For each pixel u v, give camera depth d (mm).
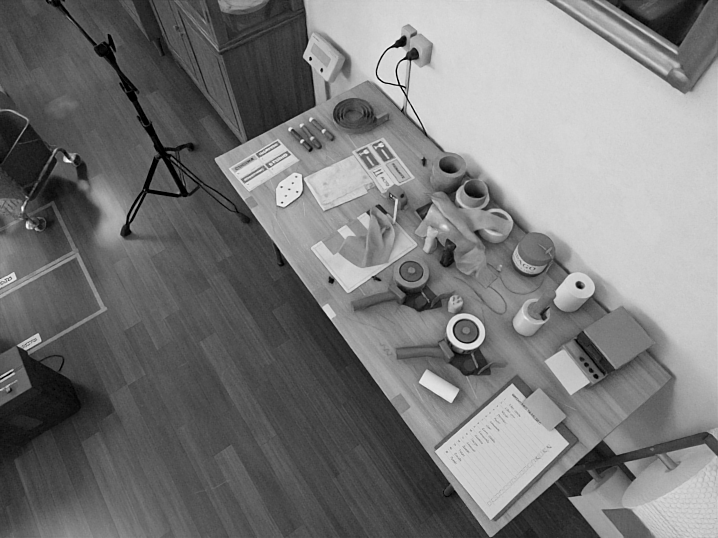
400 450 2013
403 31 1563
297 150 1789
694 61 863
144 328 2291
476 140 1598
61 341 2270
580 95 1156
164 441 2050
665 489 1075
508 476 1257
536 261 1440
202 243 2502
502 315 1470
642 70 991
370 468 1984
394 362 1410
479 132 1562
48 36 3314
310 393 2132
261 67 2224
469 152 1668
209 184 2678
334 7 1910
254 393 2137
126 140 2845
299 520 1900
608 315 1326
